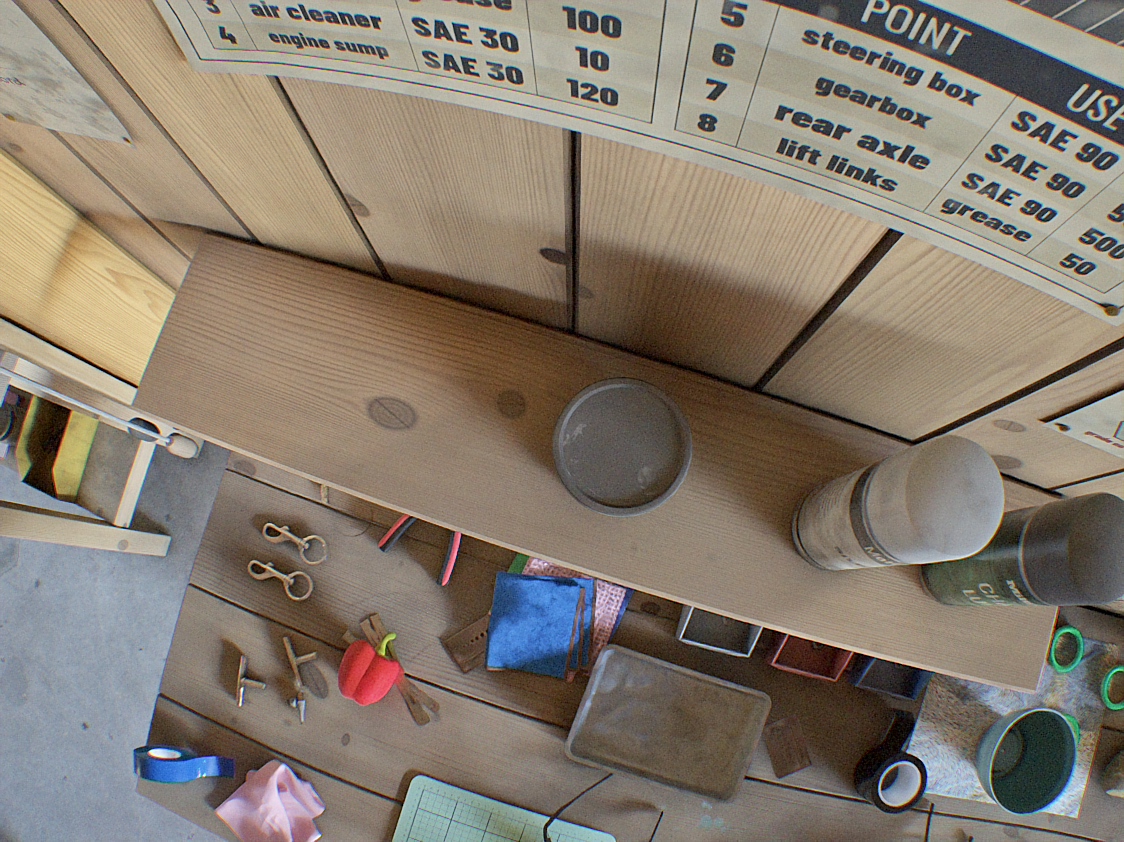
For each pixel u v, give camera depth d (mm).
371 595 1019
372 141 370
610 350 568
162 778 869
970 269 301
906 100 215
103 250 707
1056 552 347
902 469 354
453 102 310
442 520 542
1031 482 545
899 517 351
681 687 986
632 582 532
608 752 968
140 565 1870
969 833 928
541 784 962
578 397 497
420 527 1038
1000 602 432
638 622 1010
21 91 389
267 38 288
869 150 250
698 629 1003
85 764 1742
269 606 1015
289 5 261
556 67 264
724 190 318
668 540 538
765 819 946
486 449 553
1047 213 236
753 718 970
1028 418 429
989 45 175
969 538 339
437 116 329
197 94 361
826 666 989
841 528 434
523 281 506
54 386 1256
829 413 563
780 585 531
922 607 525
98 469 1624
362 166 403
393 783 962
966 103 204
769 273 379
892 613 525
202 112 382
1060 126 192
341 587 1021
